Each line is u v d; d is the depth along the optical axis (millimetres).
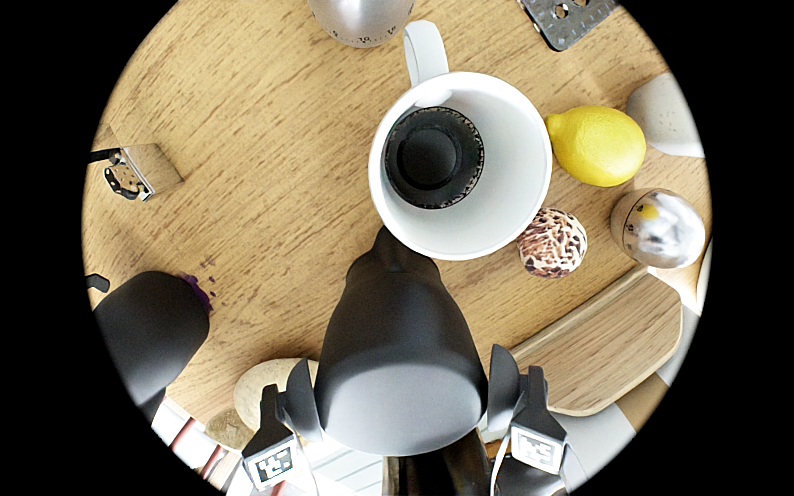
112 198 190
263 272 217
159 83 167
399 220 122
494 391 108
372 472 313
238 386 218
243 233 206
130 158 150
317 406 114
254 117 180
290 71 172
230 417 242
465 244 120
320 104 180
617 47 173
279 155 189
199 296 221
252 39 163
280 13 160
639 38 170
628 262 232
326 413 115
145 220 198
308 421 108
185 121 177
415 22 101
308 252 213
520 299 237
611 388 176
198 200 195
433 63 99
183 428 393
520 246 188
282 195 198
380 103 181
